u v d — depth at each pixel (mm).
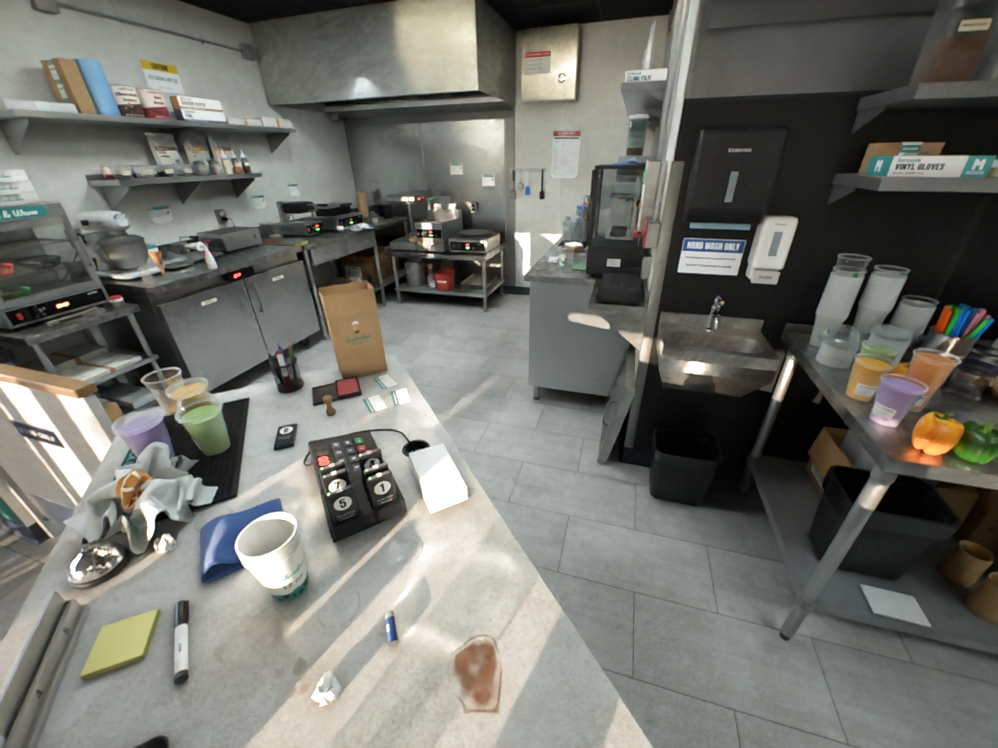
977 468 890
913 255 1391
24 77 2138
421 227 4075
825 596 1260
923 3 1108
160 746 487
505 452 2271
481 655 582
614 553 1681
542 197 4258
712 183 1381
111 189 2504
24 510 1704
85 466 1319
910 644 1341
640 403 1989
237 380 3074
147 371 2656
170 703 533
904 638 1358
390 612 626
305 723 513
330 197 4490
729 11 1235
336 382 1294
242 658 582
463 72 3004
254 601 659
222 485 893
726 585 1545
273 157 3715
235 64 3252
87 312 2132
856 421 1063
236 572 706
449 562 719
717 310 1615
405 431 1068
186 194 2952
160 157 2750
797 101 1294
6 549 1734
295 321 3307
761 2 1205
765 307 1614
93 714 522
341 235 3679
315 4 2950
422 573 700
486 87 3180
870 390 1116
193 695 541
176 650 578
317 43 3211
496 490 2013
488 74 3185
